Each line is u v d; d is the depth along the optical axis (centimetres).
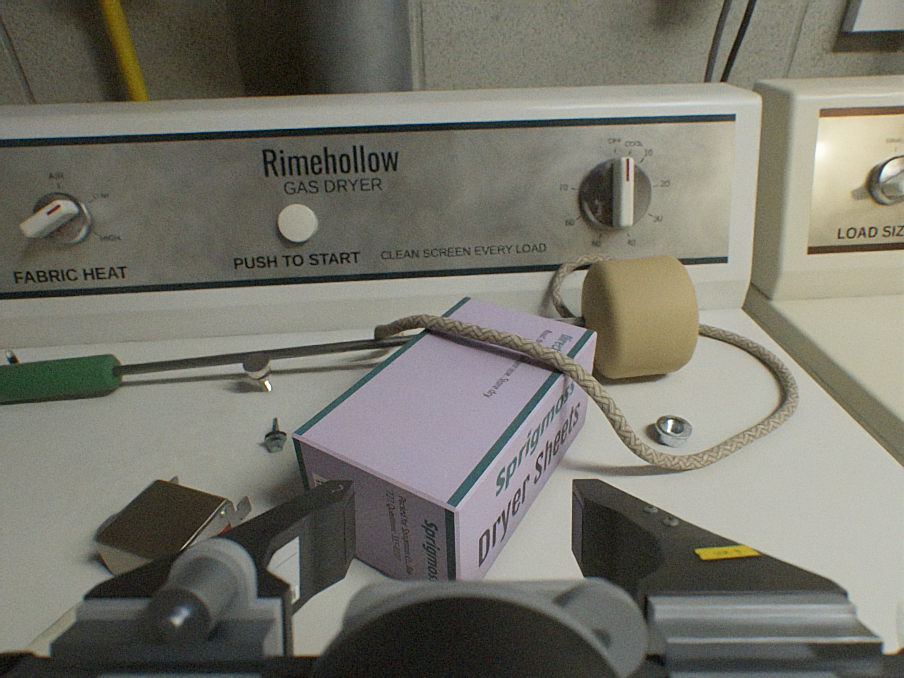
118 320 48.1
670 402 41.0
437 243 48.1
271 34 57.6
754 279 55.5
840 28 61.3
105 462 36.9
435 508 24.1
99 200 45.6
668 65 62.1
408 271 48.5
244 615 11.3
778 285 52.5
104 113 45.0
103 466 36.6
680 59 61.8
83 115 44.7
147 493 30.6
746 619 11.1
